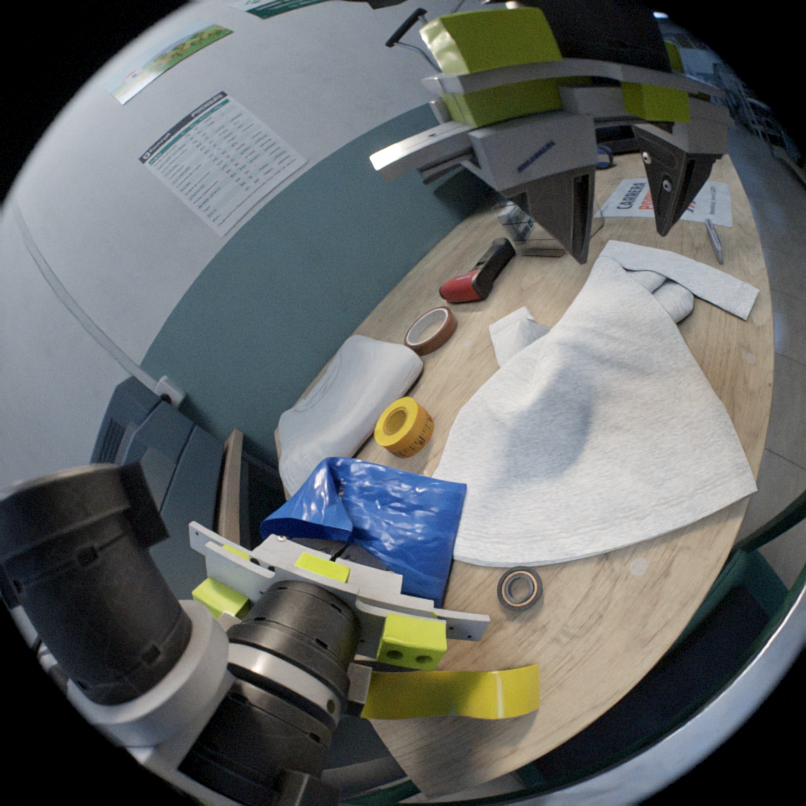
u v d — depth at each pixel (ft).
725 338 0.484
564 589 0.499
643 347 0.646
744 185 2.105
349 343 1.986
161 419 1.382
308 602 0.341
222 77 0.917
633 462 0.548
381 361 1.387
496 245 1.477
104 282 1.211
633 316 0.683
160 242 1.419
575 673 0.347
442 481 0.829
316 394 2.103
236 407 2.185
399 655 0.328
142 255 1.362
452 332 1.410
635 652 0.298
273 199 1.796
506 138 0.186
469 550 0.700
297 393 2.437
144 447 1.090
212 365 1.984
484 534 0.702
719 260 0.550
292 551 0.492
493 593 0.598
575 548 0.532
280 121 1.495
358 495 0.817
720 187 0.606
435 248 2.568
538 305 1.126
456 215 2.640
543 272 1.238
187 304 1.728
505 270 1.474
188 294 1.708
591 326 0.745
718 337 0.504
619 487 0.541
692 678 0.537
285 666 0.212
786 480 0.990
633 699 0.756
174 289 1.627
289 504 0.728
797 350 1.161
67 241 0.771
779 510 0.945
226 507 1.254
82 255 0.960
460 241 2.256
